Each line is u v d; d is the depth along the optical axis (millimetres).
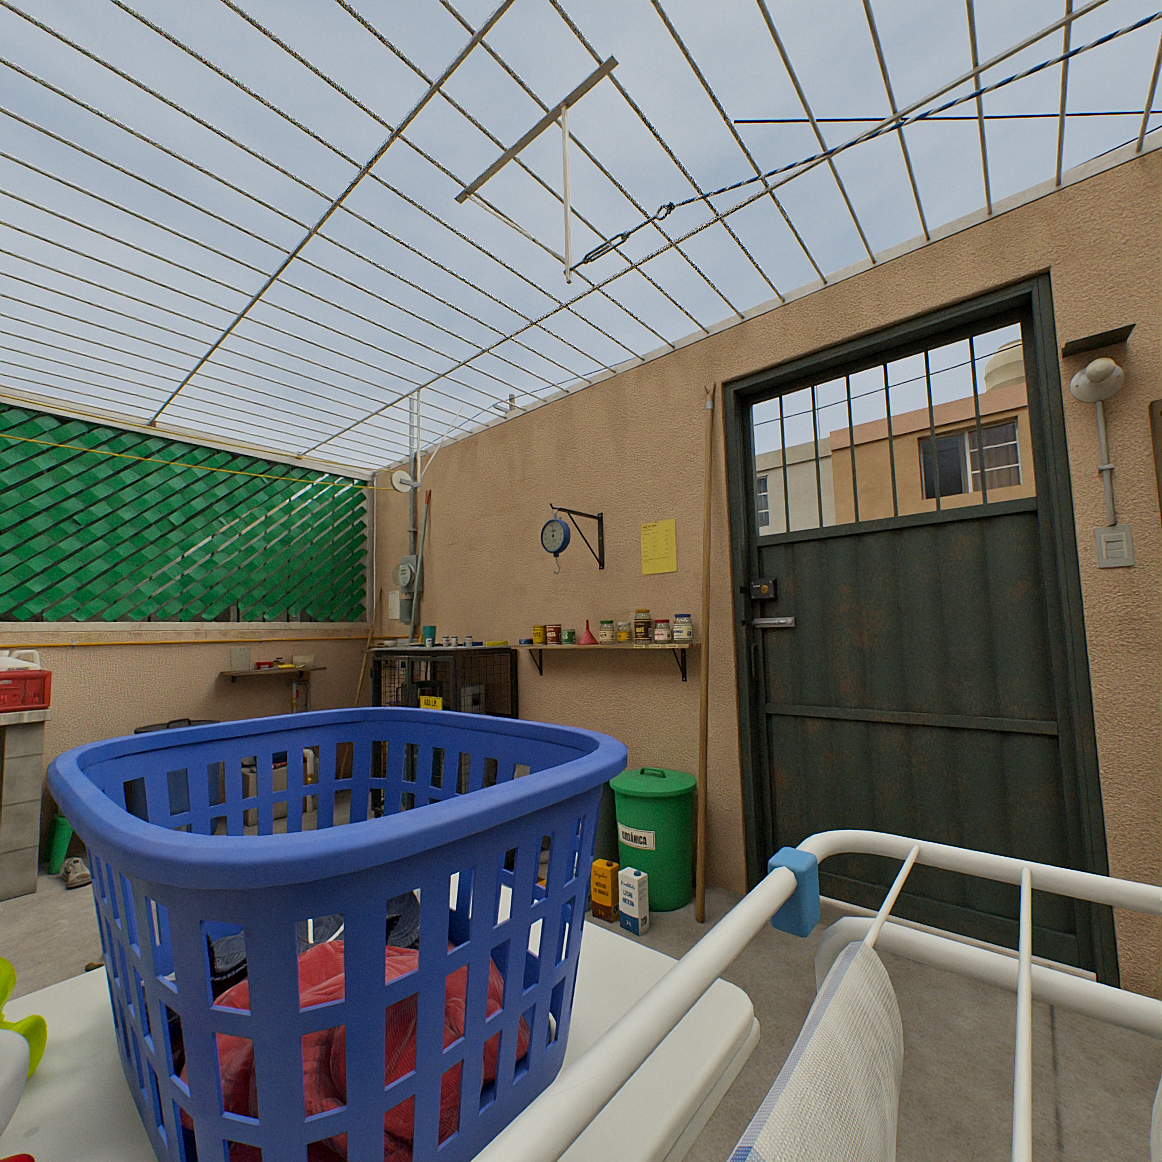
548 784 336
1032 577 1700
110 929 382
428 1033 295
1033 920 1665
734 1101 1204
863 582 2027
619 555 2621
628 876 1912
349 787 685
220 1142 269
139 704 3019
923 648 1884
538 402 3041
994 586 1770
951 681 1835
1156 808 1423
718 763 2238
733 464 2273
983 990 1546
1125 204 1510
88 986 518
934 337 1891
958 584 1826
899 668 1929
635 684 2528
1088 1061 1287
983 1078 1247
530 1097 365
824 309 2035
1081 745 1537
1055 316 1602
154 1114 327
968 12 1147
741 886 2152
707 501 2220
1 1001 413
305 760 3381
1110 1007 248
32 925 2053
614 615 2626
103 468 2993
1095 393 1522
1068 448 1570
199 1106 275
